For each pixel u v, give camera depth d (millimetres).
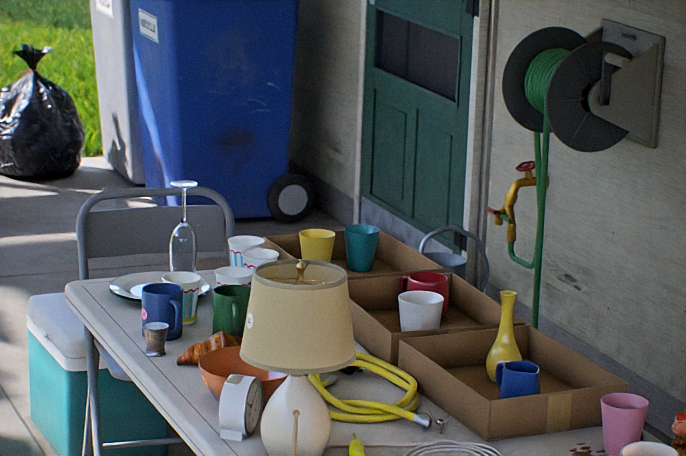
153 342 3556
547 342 3526
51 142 7919
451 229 6119
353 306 3695
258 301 2996
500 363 3340
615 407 3109
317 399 3069
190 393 3376
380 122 6935
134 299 3871
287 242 4176
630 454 2942
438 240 6524
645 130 5213
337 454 3114
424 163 6596
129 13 7674
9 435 5144
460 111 6291
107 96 8078
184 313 3748
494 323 3733
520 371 3332
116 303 3885
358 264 4138
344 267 4178
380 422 3265
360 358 3484
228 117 7260
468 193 6270
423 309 3591
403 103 6744
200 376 3466
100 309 3841
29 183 7946
